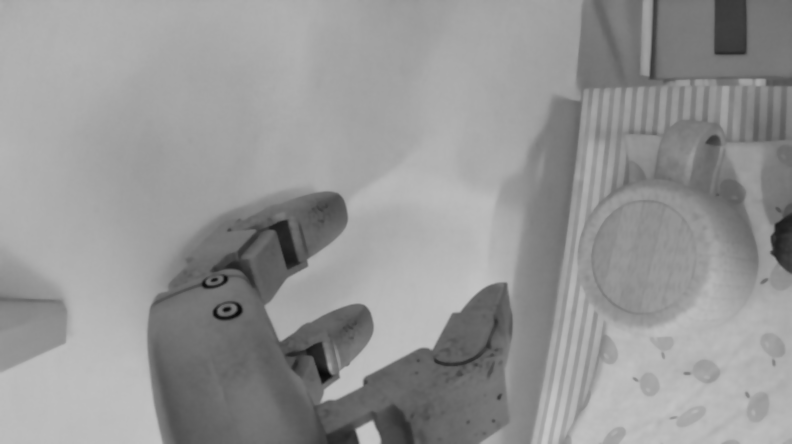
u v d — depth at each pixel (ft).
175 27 0.808
